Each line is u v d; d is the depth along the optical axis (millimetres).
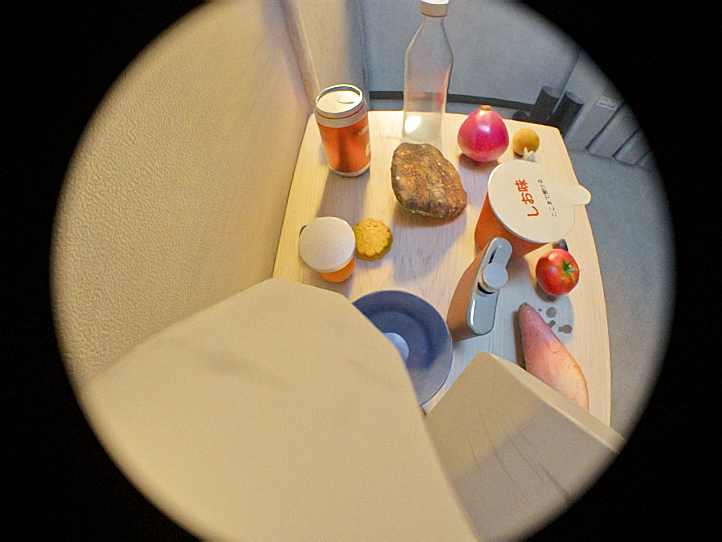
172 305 173
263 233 320
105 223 114
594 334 285
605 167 1179
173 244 172
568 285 269
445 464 56
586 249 322
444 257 336
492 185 245
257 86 260
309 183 389
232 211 249
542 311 302
